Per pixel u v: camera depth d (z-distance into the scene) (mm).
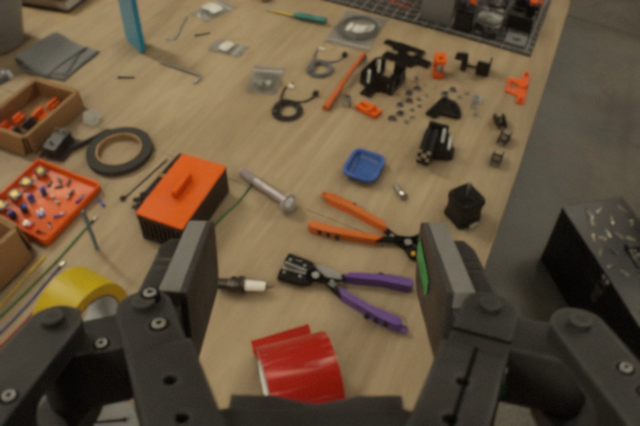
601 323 113
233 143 926
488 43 1166
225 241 781
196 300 136
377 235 778
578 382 103
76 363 111
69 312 115
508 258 1760
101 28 1189
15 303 697
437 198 847
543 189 1982
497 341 108
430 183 869
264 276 741
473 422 83
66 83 1043
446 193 855
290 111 989
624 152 2139
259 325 689
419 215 822
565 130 2225
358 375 645
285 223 806
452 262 137
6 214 802
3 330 669
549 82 2465
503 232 1836
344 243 783
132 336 109
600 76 2518
